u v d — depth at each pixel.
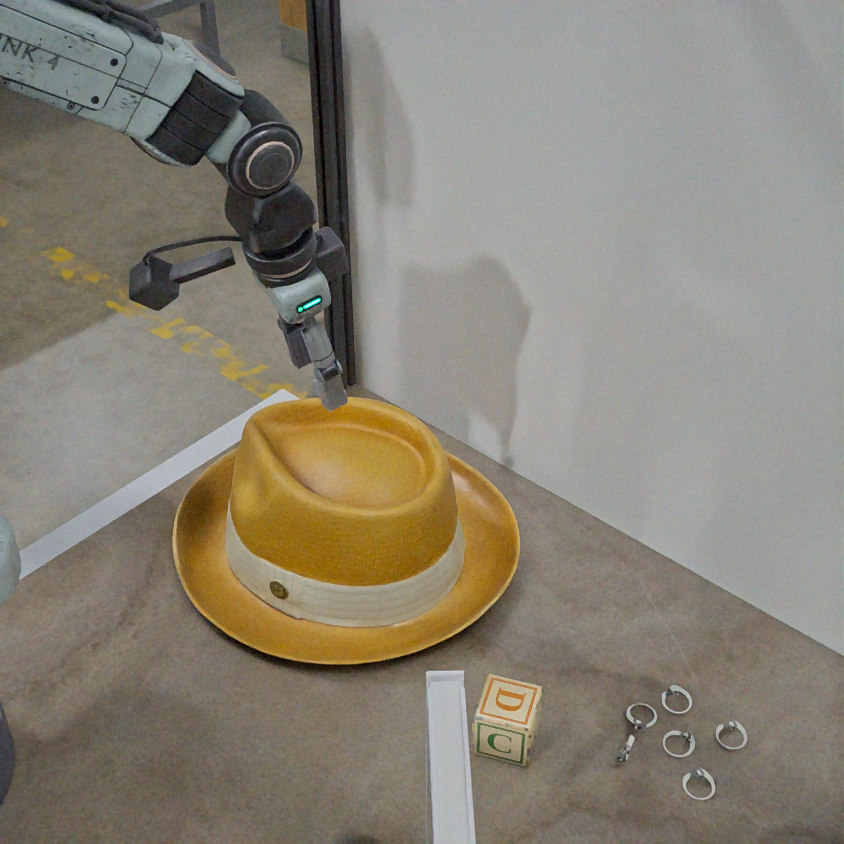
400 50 0.992
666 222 0.895
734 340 0.904
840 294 0.828
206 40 3.537
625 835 0.859
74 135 3.260
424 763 0.903
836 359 0.853
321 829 0.863
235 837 0.859
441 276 1.085
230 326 2.602
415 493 0.983
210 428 2.349
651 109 0.859
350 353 1.217
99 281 2.734
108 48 0.641
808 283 0.840
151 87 0.666
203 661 0.976
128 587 1.036
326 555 0.965
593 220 0.940
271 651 0.966
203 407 2.397
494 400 1.115
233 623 0.998
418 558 0.977
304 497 0.952
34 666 0.973
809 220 0.817
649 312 0.945
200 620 1.008
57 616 1.012
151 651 0.984
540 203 0.968
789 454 0.919
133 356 2.523
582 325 0.998
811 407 0.886
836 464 0.895
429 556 0.985
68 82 0.641
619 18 0.842
